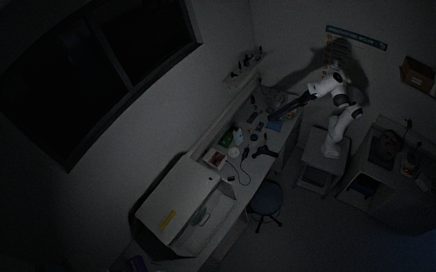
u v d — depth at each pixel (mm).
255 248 1993
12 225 559
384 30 908
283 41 1612
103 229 1148
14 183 564
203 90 1504
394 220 1456
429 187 976
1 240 489
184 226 1092
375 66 1161
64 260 817
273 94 1969
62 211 840
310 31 1361
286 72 1873
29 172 631
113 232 1240
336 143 1665
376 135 1512
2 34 343
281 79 1988
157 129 1274
